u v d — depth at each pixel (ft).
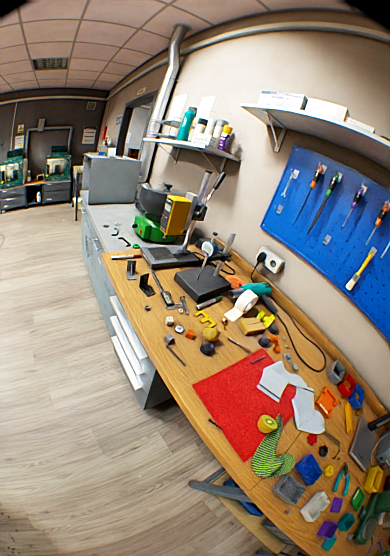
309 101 1.236
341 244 1.926
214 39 1.656
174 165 4.386
